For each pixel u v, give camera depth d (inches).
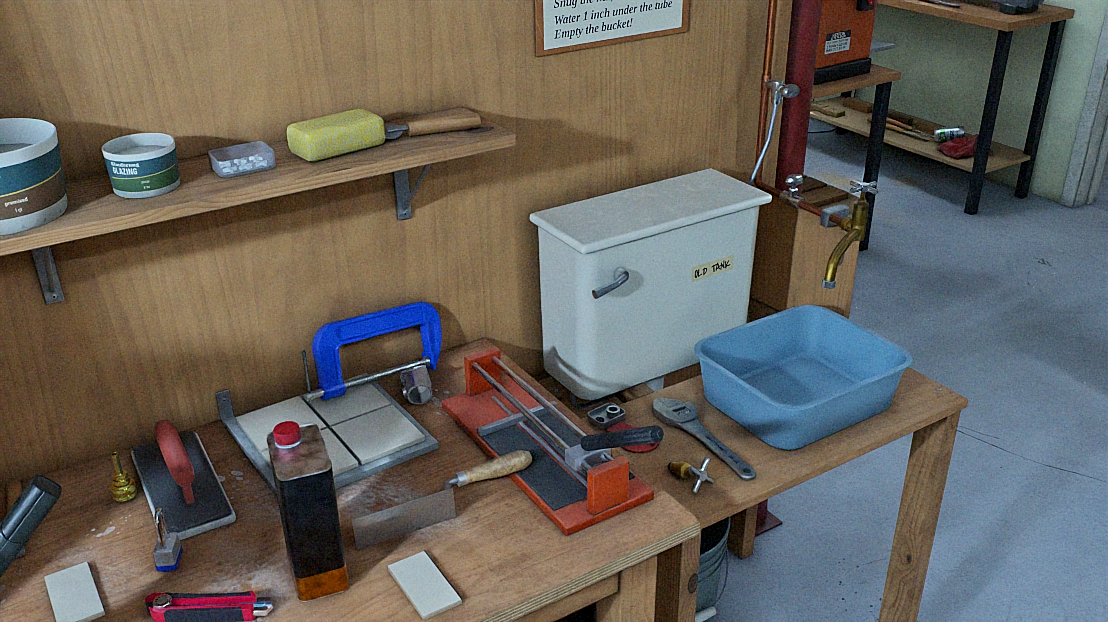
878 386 68.16
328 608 50.45
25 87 51.88
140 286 59.16
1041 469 110.84
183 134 57.03
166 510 56.21
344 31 59.60
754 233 74.00
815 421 66.06
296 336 65.95
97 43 52.85
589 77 70.10
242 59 57.11
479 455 61.49
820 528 102.82
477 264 71.34
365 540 54.17
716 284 73.99
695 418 69.26
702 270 72.51
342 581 51.10
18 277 55.37
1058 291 147.74
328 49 59.52
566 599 55.31
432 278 69.79
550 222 68.92
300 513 48.35
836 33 140.28
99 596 51.41
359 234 65.44
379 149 58.41
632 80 72.16
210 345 62.99
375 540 54.46
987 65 182.16
